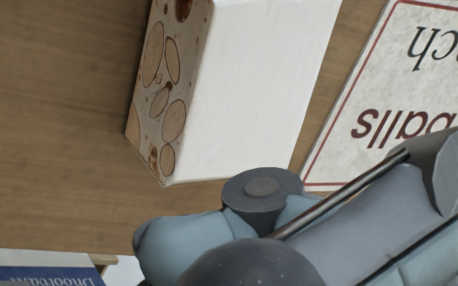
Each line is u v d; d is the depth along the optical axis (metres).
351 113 0.358
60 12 0.266
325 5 0.271
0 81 0.270
